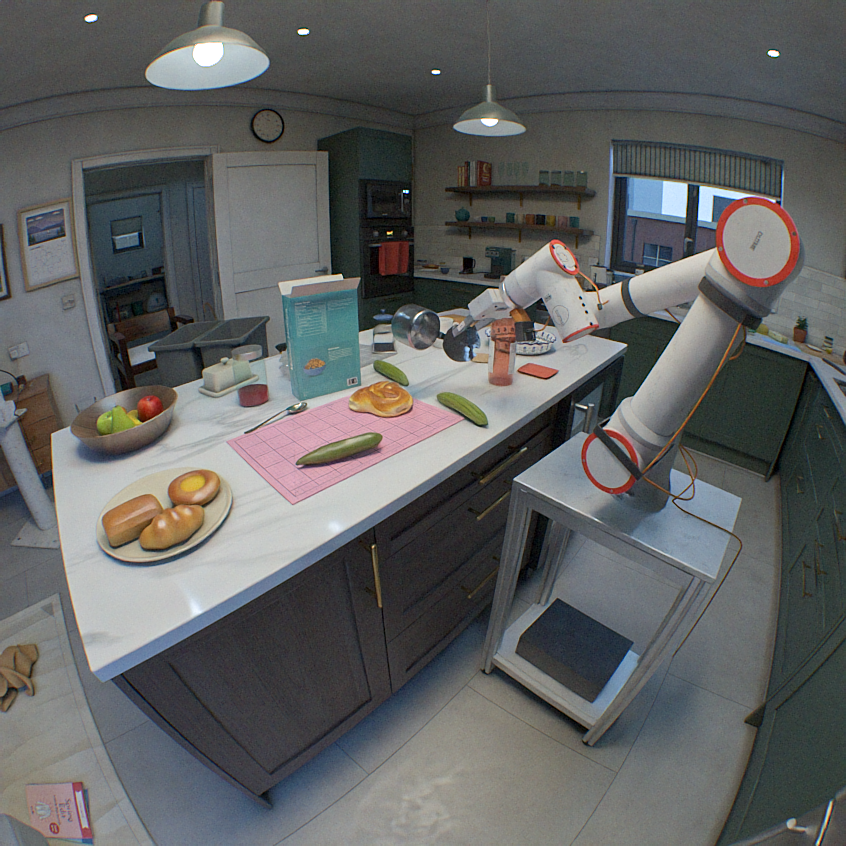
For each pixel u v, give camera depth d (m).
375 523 0.666
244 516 0.631
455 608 1.161
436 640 1.143
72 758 0.695
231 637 0.554
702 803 0.656
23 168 1.428
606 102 2.403
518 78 2.345
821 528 1.031
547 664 1.061
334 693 0.822
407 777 0.899
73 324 2.108
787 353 1.809
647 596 1.481
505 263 3.339
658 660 0.700
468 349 1.007
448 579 1.035
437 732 1.040
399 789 0.862
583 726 1.013
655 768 0.821
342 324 1.036
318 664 0.743
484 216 3.617
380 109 3.235
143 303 7.011
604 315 0.754
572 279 0.721
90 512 0.599
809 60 0.797
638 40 1.396
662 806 0.695
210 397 1.080
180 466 0.757
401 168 3.130
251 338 1.955
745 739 0.802
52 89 1.207
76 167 1.714
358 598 0.763
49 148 1.512
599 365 1.336
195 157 2.364
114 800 0.628
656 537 0.689
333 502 0.674
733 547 1.663
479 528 1.092
